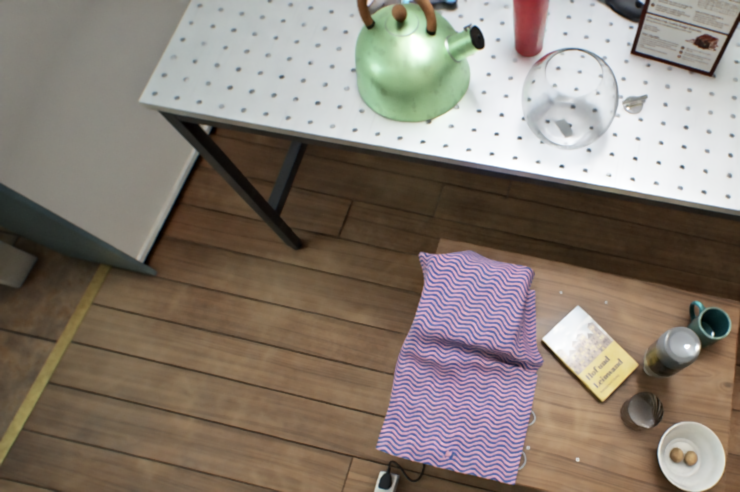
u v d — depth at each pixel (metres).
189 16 1.103
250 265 1.694
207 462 1.490
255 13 1.110
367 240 1.730
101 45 1.352
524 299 1.114
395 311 1.649
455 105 1.039
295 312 1.643
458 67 0.993
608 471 1.096
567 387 1.153
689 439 1.110
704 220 1.773
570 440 1.116
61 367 1.574
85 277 1.671
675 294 1.230
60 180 1.319
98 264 1.687
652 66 1.079
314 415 1.538
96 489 1.463
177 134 1.655
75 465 1.483
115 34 1.384
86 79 1.332
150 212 1.615
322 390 1.563
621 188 0.981
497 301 1.105
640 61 1.083
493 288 1.109
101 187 1.433
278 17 1.107
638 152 1.008
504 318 1.096
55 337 1.605
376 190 1.793
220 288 1.666
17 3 1.152
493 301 1.105
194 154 1.730
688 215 1.779
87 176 1.387
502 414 1.127
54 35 1.238
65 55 1.270
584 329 1.174
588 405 1.141
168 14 1.531
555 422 1.128
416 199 1.783
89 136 1.369
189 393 1.554
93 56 1.338
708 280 1.700
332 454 1.502
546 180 1.008
